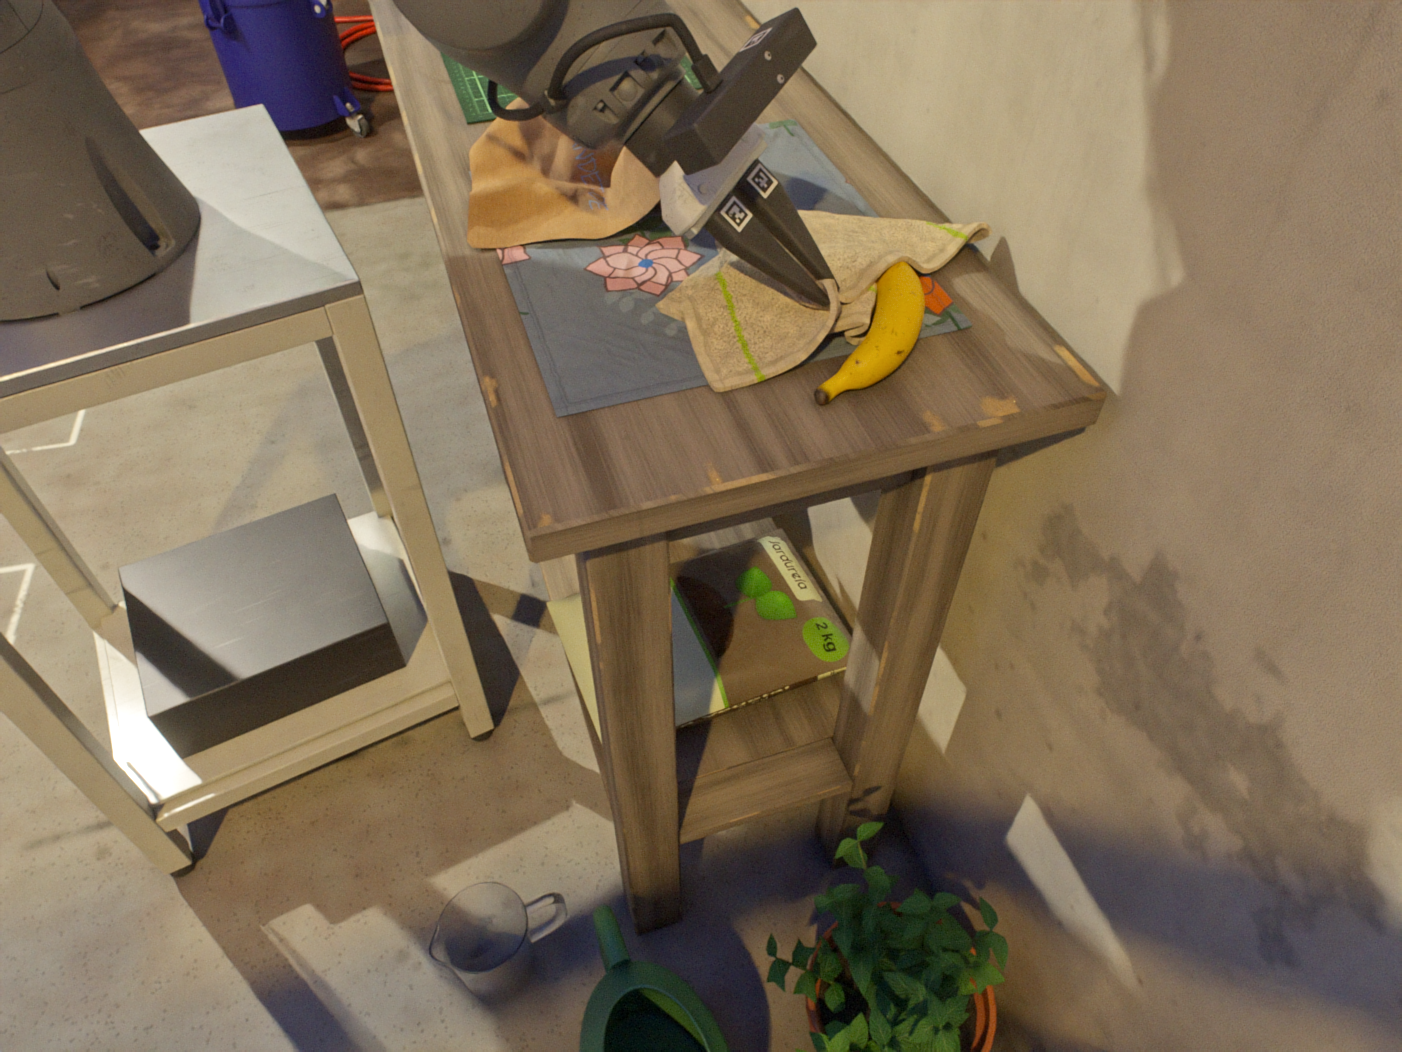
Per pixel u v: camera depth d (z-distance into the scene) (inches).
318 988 45.77
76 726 40.33
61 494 67.38
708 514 24.16
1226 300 22.22
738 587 46.05
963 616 38.63
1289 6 19.00
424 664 50.86
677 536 28.03
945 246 29.77
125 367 30.85
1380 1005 22.84
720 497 23.85
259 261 33.35
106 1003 45.35
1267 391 21.72
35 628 59.75
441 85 38.44
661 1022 44.63
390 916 48.00
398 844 50.46
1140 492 26.65
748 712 44.78
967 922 45.79
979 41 28.73
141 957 46.73
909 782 48.67
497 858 49.95
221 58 94.96
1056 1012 39.13
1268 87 19.87
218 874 49.43
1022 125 27.74
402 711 49.59
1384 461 19.38
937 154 32.38
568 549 23.42
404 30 42.06
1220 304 22.41
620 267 29.84
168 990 45.73
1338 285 19.42
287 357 77.43
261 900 48.54
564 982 45.92
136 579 49.61
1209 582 24.92
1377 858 21.90
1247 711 24.72
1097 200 25.51
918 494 29.45
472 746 54.25
